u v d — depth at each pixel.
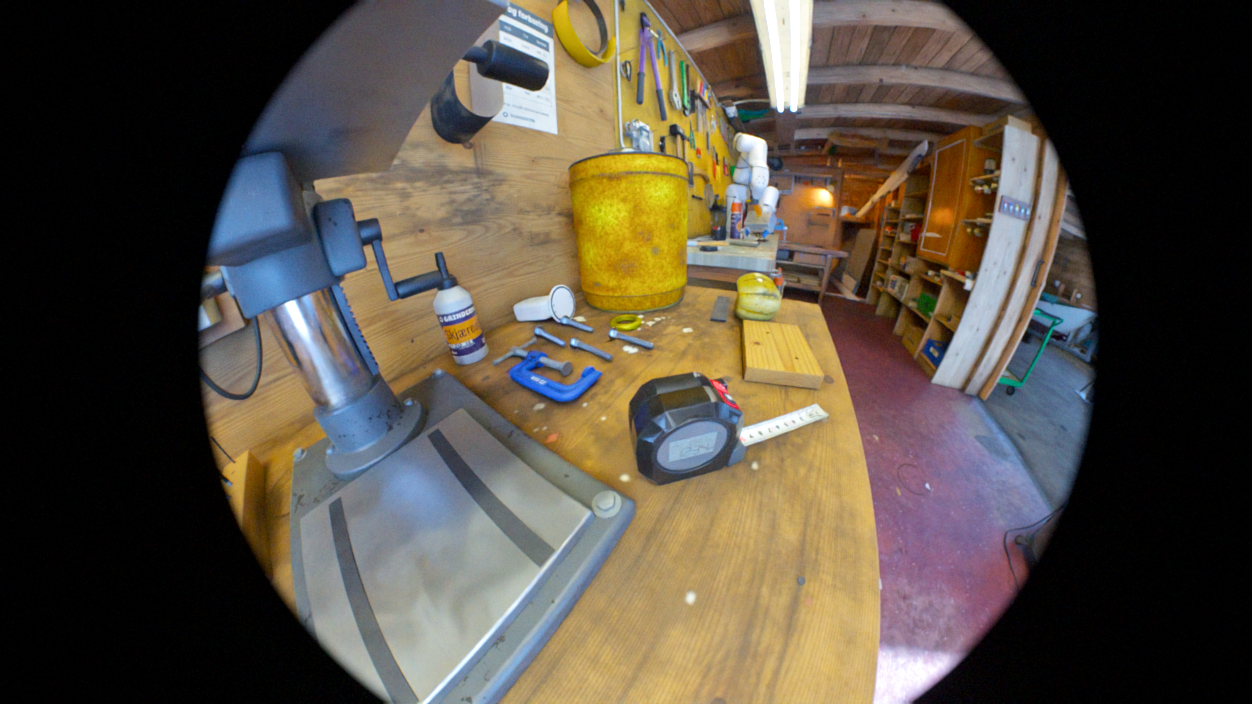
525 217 0.466
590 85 0.489
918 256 1.765
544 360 0.315
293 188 0.051
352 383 0.132
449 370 0.318
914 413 1.159
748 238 1.362
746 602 0.094
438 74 0.050
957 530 0.510
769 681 0.055
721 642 0.077
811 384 0.253
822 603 0.083
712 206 1.604
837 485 0.149
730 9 0.631
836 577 0.094
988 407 1.014
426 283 0.182
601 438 0.213
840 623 0.071
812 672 0.054
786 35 0.602
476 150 0.332
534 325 0.464
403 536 0.090
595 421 0.233
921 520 0.617
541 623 0.075
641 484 0.171
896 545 0.574
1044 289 1.971
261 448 0.117
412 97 0.057
